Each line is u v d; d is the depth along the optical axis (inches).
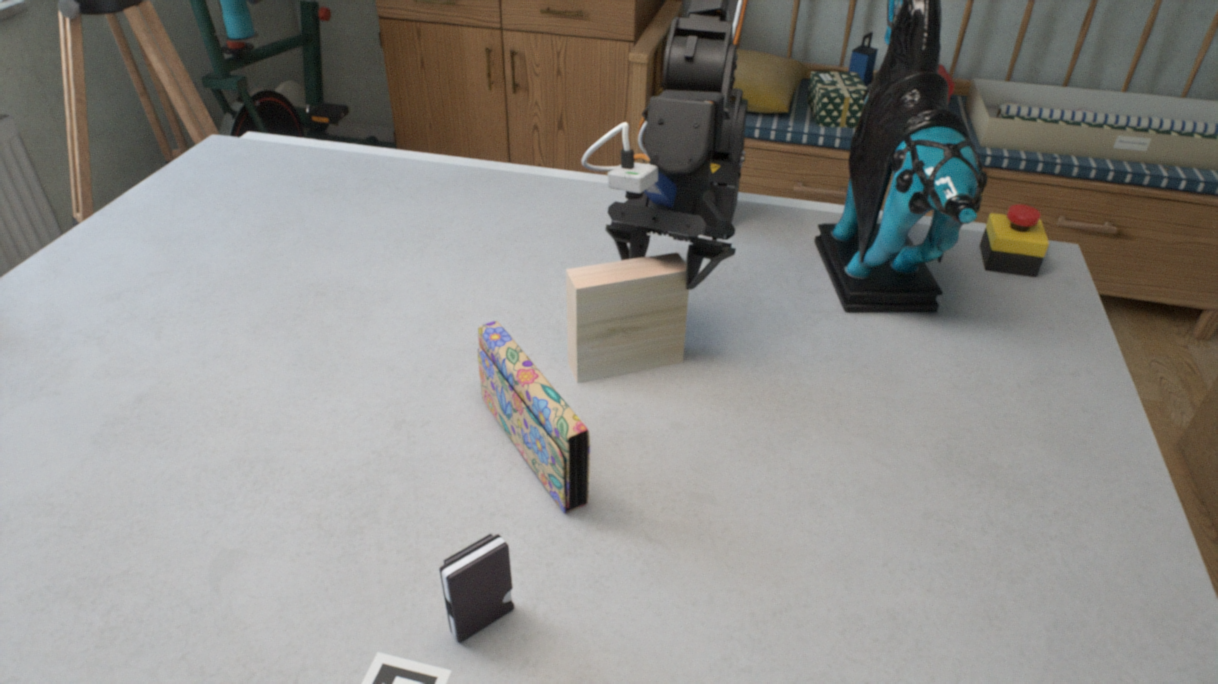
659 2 107.88
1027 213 43.29
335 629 26.77
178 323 39.51
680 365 37.75
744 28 109.03
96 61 89.43
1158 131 89.68
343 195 49.85
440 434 33.94
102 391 35.58
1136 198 87.14
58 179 87.18
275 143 55.43
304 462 32.55
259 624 26.84
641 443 33.76
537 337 39.19
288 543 29.44
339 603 27.54
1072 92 96.05
